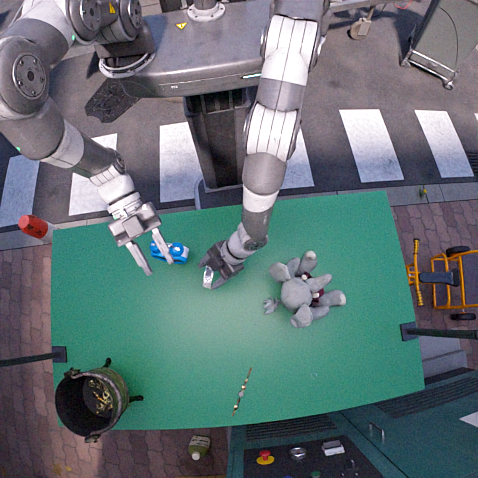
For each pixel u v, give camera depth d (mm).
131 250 541
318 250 972
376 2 1797
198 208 1581
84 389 795
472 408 882
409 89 2087
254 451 950
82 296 954
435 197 1819
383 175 1870
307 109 2033
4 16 2747
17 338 1647
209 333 911
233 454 950
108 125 2058
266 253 975
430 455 672
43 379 1575
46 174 1968
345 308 917
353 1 1743
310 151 1933
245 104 972
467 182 1844
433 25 1650
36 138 290
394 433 888
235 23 544
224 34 534
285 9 389
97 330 921
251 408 843
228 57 513
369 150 1926
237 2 569
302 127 1989
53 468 1412
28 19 238
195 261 975
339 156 1918
